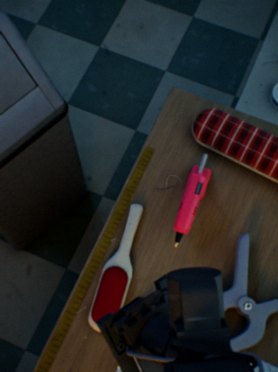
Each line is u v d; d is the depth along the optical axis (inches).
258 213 37.79
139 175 38.99
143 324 23.47
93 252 36.89
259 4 89.08
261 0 89.40
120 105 82.10
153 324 23.12
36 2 89.96
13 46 48.59
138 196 38.42
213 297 19.22
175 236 37.24
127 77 84.01
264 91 47.98
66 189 69.12
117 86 83.41
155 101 82.28
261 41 86.23
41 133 53.11
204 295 19.20
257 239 37.06
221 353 18.56
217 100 82.18
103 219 75.11
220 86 83.12
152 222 37.65
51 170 61.63
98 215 75.35
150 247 36.96
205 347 18.79
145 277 36.17
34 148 54.81
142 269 36.38
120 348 23.73
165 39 86.67
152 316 23.67
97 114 81.56
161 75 84.06
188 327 19.29
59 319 35.21
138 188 38.65
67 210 74.93
